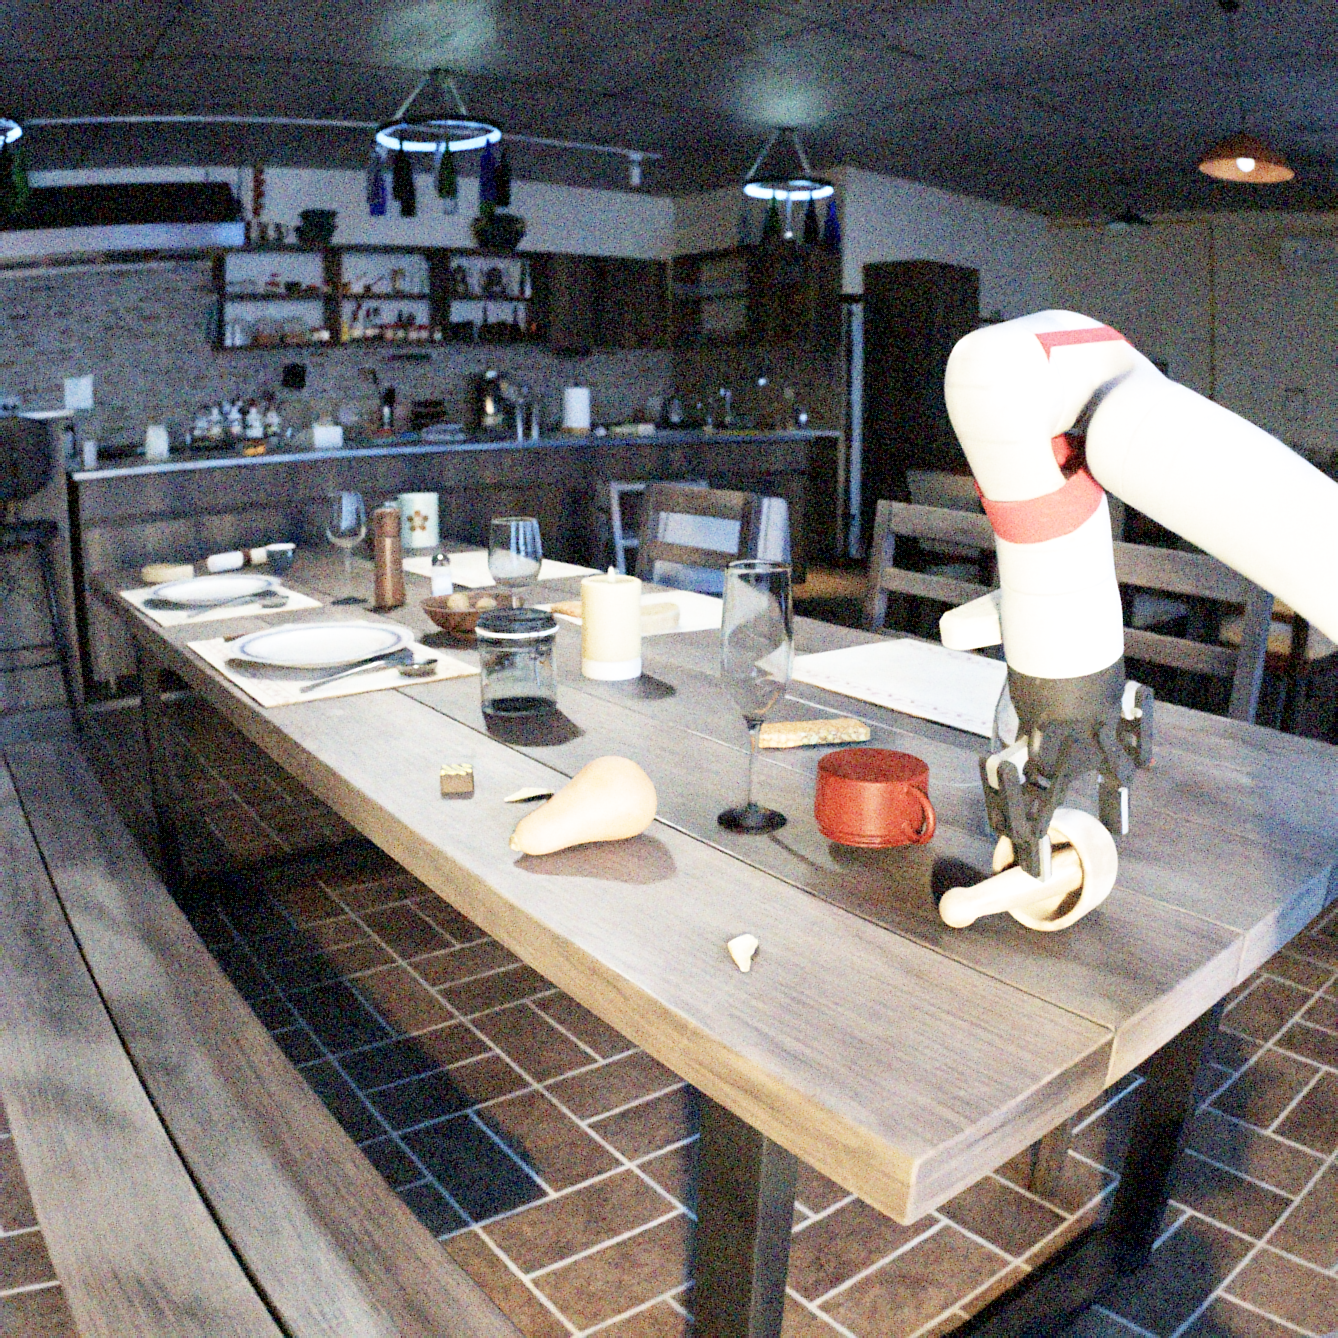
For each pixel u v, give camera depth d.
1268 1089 1.660
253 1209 0.852
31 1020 1.111
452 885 0.872
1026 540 0.614
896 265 7.273
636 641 1.423
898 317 7.345
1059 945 0.708
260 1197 0.869
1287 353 7.224
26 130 4.897
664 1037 0.656
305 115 5.569
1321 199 6.302
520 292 7.925
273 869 2.527
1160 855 0.847
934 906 0.776
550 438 5.338
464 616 1.604
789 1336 1.232
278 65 4.578
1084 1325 1.192
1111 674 0.641
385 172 7.331
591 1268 1.368
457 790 1.010
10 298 5.985
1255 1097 1.644
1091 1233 1.374
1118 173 6.660
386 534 1.877
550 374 8.457
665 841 0.902
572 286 8.029
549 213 8.168
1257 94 4.354
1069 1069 0.569
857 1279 1.333
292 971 2.165
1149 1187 1.251
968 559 4.048
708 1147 0.763
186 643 1.629
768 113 5.904
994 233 8.324
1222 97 4.533
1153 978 0.654
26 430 3.346
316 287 6.948
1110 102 4.996
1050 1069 0.565
